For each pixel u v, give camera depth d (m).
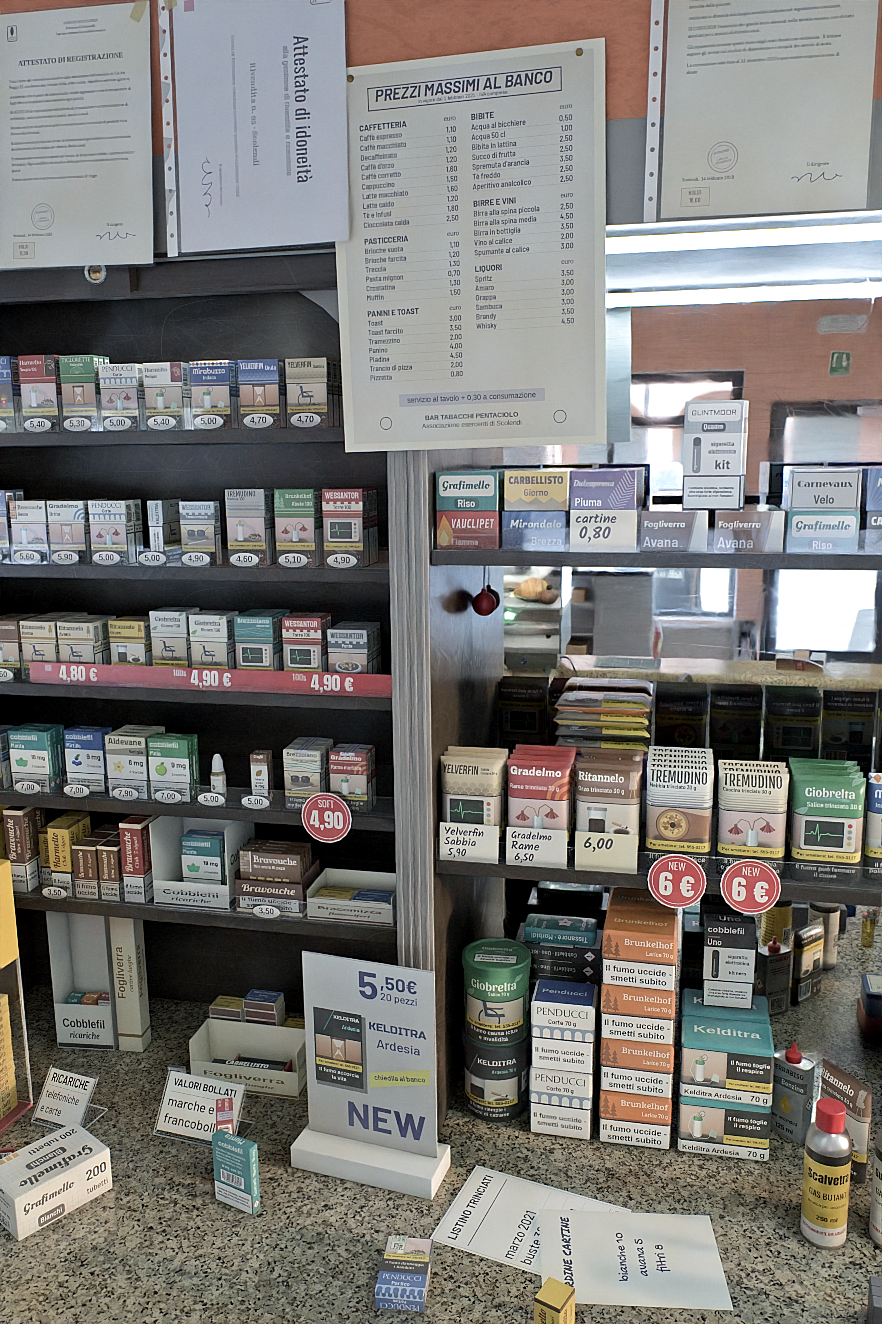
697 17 1.135
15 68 1.312
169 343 1.643
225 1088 1.501
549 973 1.594
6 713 1.815
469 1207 1.351
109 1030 1.708
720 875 1.348
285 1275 1.245
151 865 1.595
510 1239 1.296
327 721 1.705
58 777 1.597
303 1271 1.250
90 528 1.480
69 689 1.521
